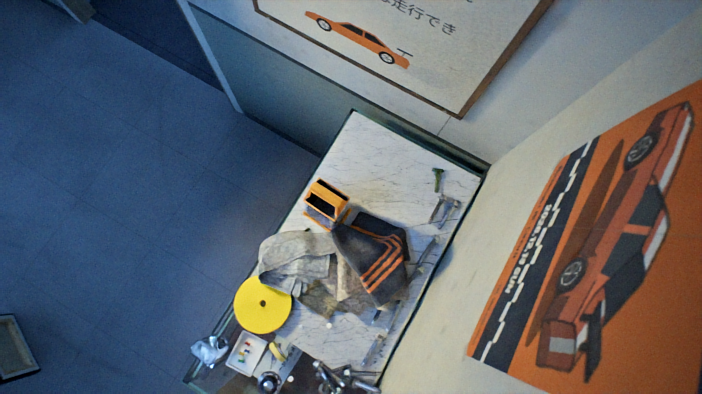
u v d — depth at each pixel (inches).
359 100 54.13
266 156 88.91
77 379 79.17
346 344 45.05
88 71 93.08
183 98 91.76
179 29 95.45
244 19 51.54
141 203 86.58
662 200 16.26
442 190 48.83
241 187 87.39
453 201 47.75
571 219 22.50
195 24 61.15
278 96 69.09
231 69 69.79
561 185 26.39
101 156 88.78
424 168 49.41
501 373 20.91
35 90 92.05
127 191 87.13
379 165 49.48
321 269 44.29
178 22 95.84
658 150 18.34
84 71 93.08
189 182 87.59
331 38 43.82
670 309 13.05
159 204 86.54
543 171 31.56
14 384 79.02
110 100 91.58
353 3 36.91
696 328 11.95
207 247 84.61
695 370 11.38
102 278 83.24
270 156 88.91
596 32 27.23
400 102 48.89
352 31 40.70
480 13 30.35
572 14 26.99
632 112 22.95
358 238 44.91
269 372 44.41
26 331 81.03
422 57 38.45
